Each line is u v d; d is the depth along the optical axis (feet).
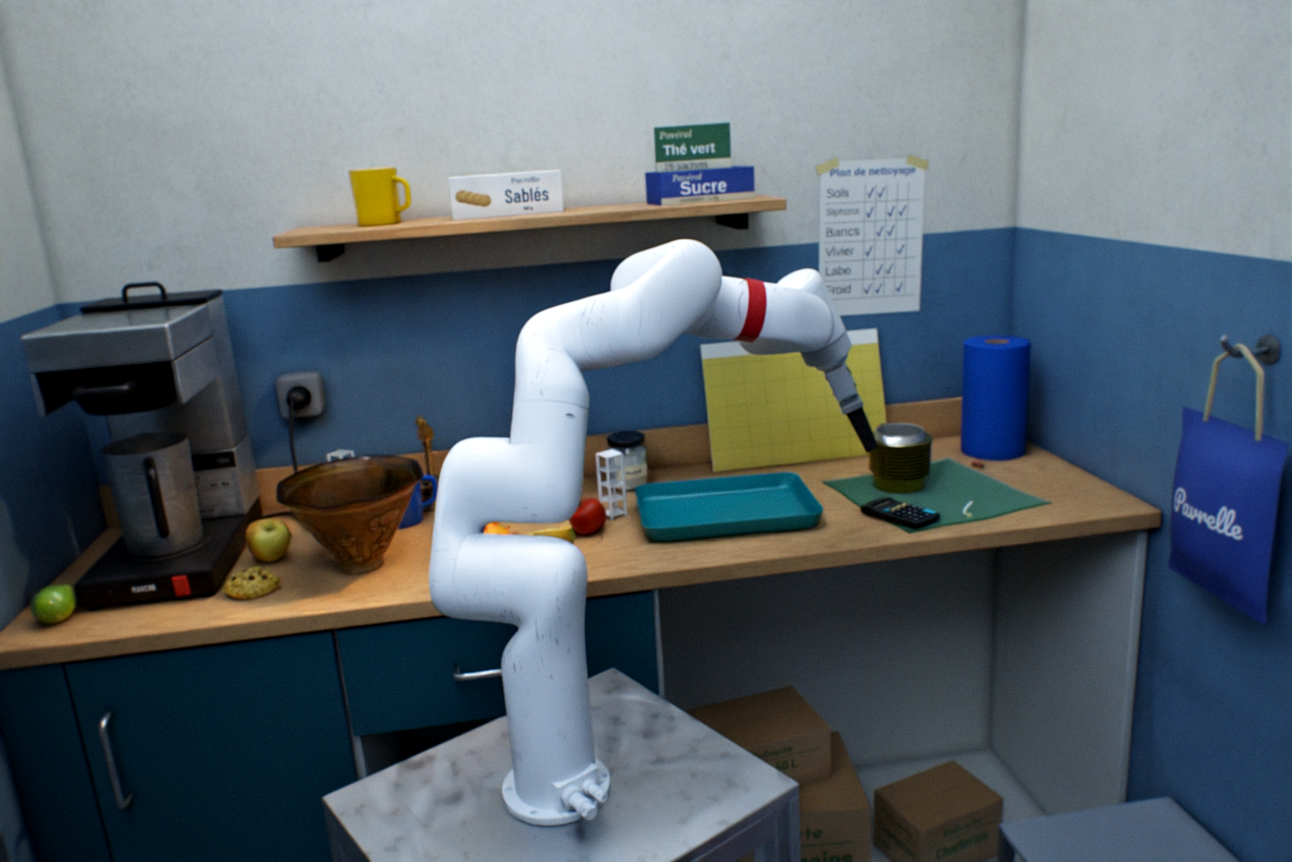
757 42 5.840
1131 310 5.293
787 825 3.711
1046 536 5.128
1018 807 6.729
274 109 5.538
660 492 5.830
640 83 5.800
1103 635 5.748
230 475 5.468
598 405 6.277
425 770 3.903
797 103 5.969
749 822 3.537
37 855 4.772
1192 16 4.627
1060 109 5.755
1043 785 6.627
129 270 5.644
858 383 6.379
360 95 5.587
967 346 6.087
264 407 5.963
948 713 7.255
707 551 5.045
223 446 5.428
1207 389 4.778
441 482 3.506
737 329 4.202
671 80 5.823
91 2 5.264
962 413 6.258
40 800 4.700
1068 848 5.026
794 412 6.320
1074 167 5.675
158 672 4.622
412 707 4.867
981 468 6.008
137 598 4.805
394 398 6.068
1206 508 4.492
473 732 4.141
